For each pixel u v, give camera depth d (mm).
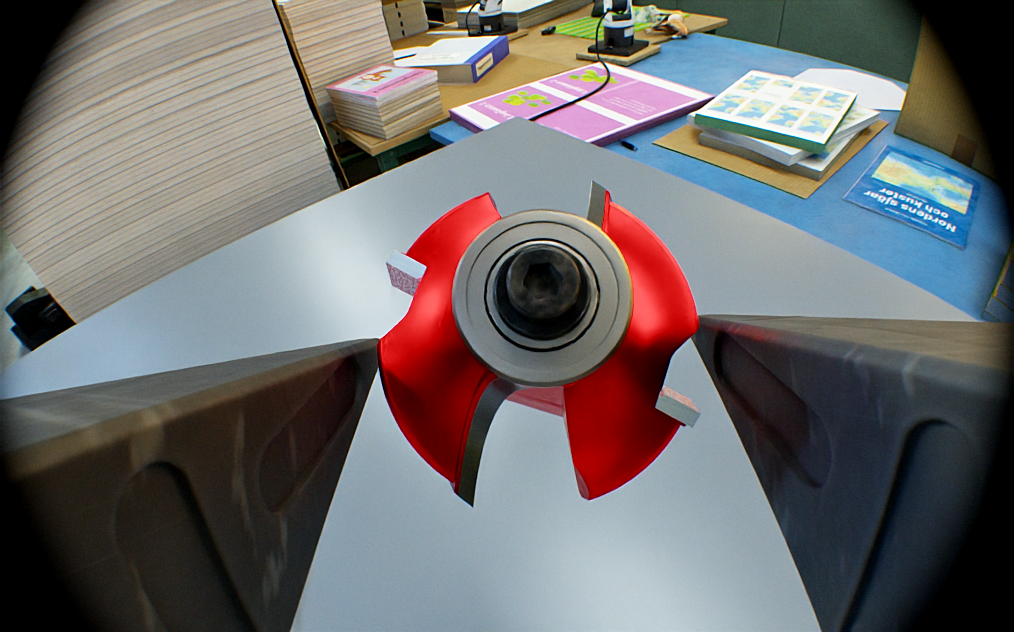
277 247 442
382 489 248
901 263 583
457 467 59
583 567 207
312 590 212
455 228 65
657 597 193
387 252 410
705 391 266
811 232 654
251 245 453
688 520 215
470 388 56
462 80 1326
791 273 326
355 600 207
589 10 1912
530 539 219
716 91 1082
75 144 766
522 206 437
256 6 844
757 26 2193
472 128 1057
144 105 814
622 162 474
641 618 188
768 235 360
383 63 1264
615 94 1072
